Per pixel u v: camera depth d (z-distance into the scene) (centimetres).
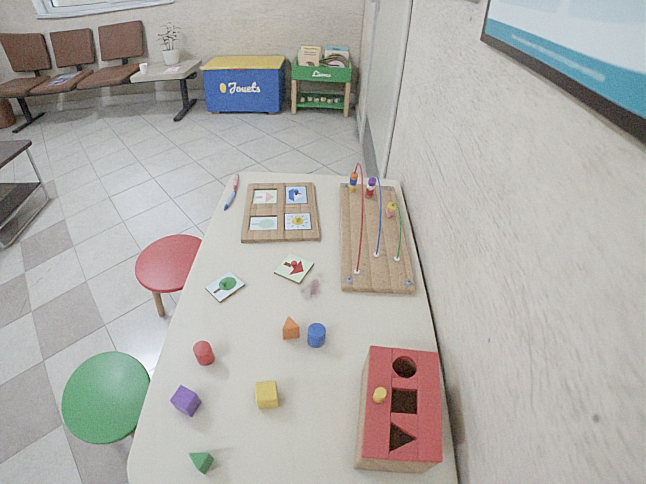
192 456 45.4
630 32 20.8
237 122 262.1
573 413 26.7
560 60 29.0
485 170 52.4
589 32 24.5
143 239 158.5
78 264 143.4
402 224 92.9
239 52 273.9
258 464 48.8
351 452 51.1
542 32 31.4
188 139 238.8
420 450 43.3
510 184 44.4
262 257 83.7
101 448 86.1
